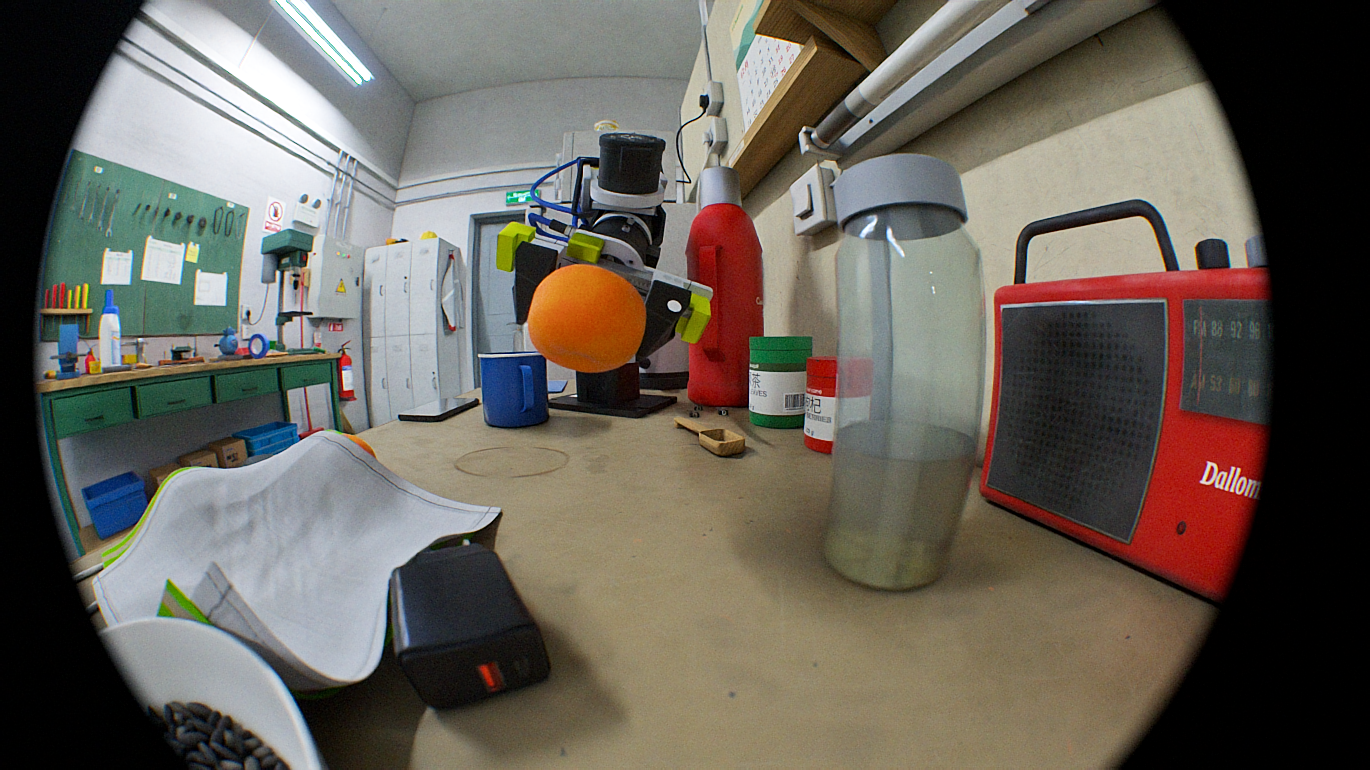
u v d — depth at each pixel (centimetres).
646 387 71.6
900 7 19.5
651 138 27.2
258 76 78.1
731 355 50.9
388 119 252.6
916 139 25.5
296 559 9.6
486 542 15.9
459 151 306.2
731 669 8.4
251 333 129.8
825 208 41.7
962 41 12.7
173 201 49.1
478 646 6.5
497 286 338.4
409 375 272.6
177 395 49.6
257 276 133.4
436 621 6.8
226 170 84.9
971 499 15.8
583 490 23.5
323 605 7.8
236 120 77.4
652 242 32.1
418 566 9.1
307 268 185.3
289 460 13.3
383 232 288.2
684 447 33.2
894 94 22.6
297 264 142.4
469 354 327.4
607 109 319.5
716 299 46.8
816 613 10.4
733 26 65.9
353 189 227.4
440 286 278.3
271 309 150.2
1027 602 6.4
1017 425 12.7
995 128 15.8
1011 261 17.8
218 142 69.9
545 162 313.5
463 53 237.8
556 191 111.9
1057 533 9.0
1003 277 18.9
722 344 51.1
